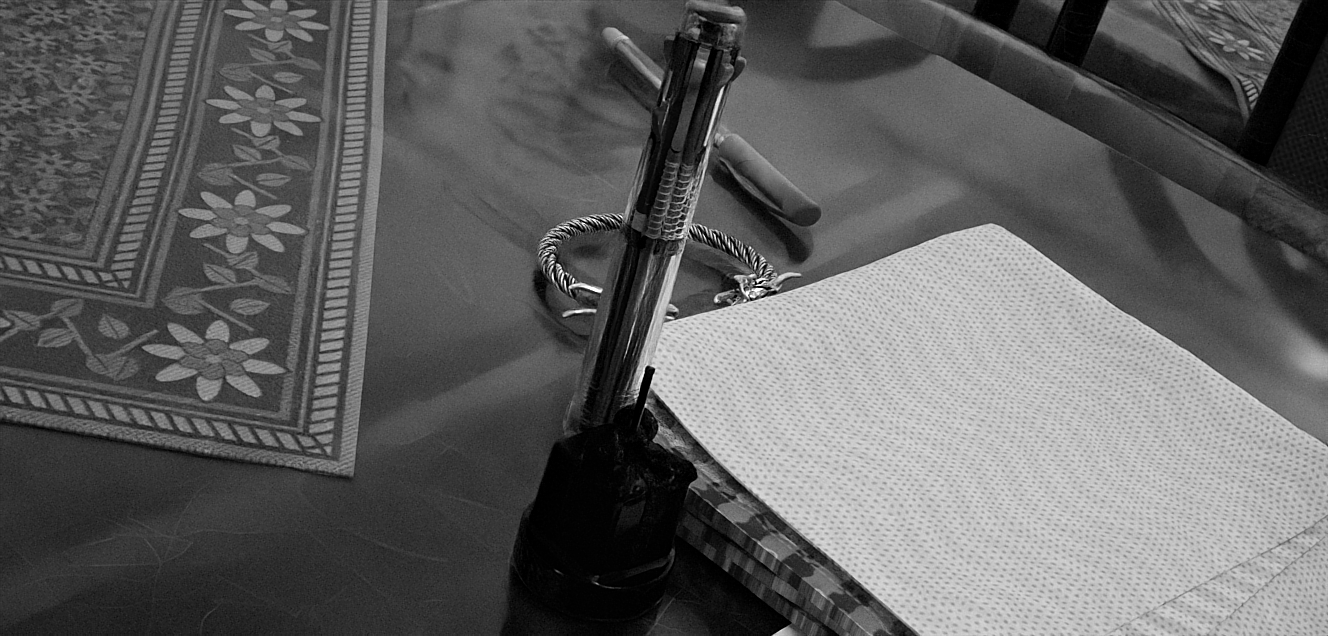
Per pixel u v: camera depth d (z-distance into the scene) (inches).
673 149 16.75
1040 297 23.00
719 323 20.67
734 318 20.83
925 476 19.44
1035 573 18.43
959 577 18.07
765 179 25.56
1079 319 22.77
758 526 18.30
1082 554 18.90
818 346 21.00
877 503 18.82
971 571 18.20
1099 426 21.14
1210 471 20.84
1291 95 40.44
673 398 19.34
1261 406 21.69
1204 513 20.10
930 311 22.33
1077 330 22.64
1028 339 22.40
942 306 22.48
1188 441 21.22
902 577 17.86
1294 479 20.89
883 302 22.07
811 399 20.18
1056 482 19.92
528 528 17.71
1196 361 22.19
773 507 18.37
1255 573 19.44
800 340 20.94
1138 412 21.53
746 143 26.16
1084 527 19.32
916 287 22.53
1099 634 17.80
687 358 19.96
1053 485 19.86
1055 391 21.58
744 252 23.79
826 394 20.34
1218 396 21.78
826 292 21.75
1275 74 40.45
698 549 18.80
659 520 17.42
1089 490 19.95
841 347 21.15
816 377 20.56
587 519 17.13
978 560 18.38
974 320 22.47
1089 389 21.76
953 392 21.03
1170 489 20.36
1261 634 18.85
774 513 18.35
